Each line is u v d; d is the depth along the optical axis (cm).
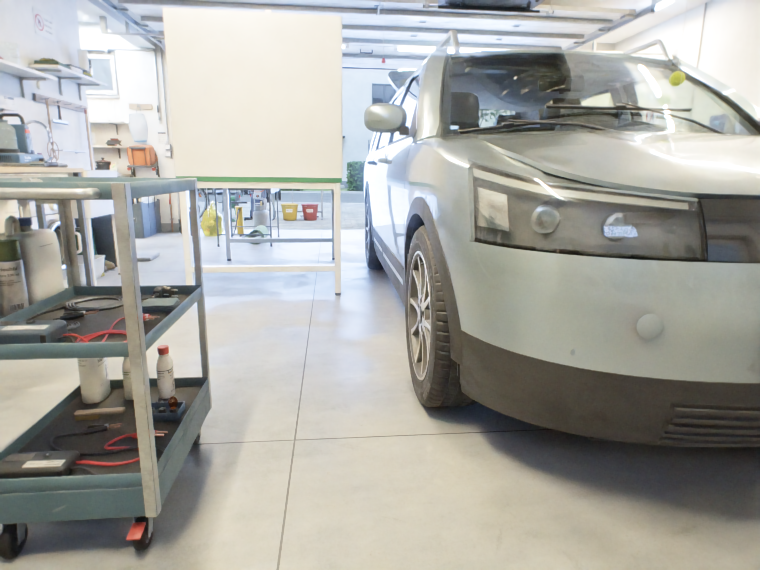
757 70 476.6
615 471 152.2
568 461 157.2
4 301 128.5
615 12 486.5
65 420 140.4
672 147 137.7
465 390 155.1
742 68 493.9
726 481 147.9
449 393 168.8
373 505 135.4
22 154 315.4
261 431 172.8
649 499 139.3
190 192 151.2
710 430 116.3
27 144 322.1
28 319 127.8
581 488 143.8
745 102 235.5
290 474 148.6
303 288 381.0
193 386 163.3
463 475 149.3
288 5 476.3
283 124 329.5
